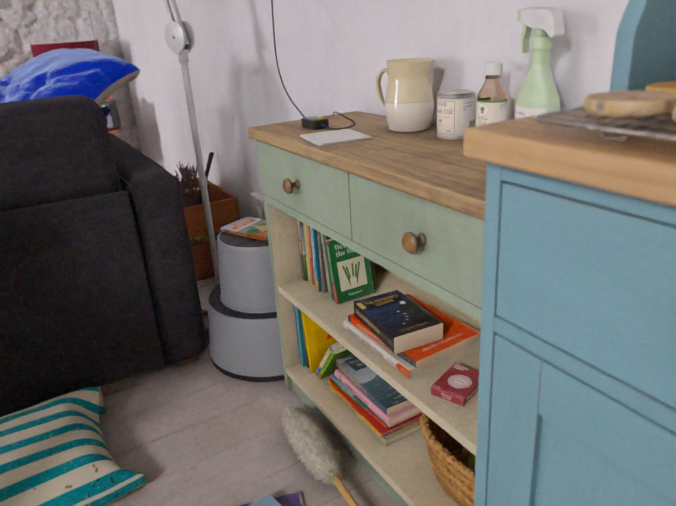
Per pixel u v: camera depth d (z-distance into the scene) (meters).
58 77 1.630
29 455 1.266
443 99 1.076
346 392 1.421
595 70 0.909
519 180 0.497
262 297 1.648
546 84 0.913
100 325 1.570
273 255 1.478
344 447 1.408
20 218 1.390
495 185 0.523
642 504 0.478
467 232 0.790
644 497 0.475
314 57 1.668
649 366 0.431
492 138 0.488
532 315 0.523
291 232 1.484
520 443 0.583
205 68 2.521
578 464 0.531
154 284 1.626
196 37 2.522
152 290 1.634
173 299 1.654
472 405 1.003
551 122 0.437
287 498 1.254
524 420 0.569
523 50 0.951
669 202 0.369
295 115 1.869
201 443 1.454
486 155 0.499
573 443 0.529
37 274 1.447
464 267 0.814
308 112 1.785
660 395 0.428
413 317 1.161
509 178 0.507
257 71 2.044
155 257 1.593
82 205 1.454
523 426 0.572
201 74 2.588
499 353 0.576
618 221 0.423
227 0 2.120
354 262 1.390
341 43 1.526
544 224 0.484
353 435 1.331
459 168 0.891
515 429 0.584
